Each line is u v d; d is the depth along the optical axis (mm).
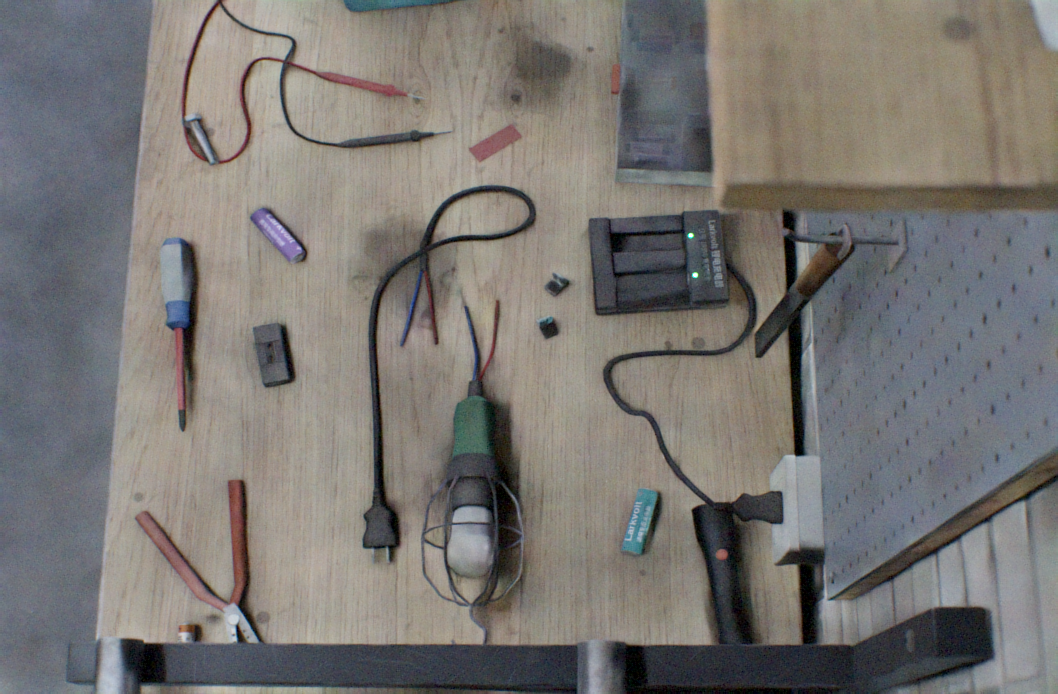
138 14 2517
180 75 1531
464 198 1490
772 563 1383
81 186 2424
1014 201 400
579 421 1423
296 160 1503
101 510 2267
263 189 1494
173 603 1373
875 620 1142
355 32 1545
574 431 1420
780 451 1414
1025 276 724
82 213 2410
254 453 1414
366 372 1437
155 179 1497
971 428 814
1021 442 730
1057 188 391
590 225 1454
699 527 1366
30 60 2492
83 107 2466
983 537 873
